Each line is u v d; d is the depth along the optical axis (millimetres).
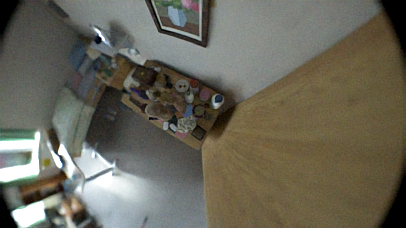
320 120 109
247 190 198
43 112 760
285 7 117
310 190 76
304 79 177
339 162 56
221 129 861
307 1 75
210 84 743
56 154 775
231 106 949
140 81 708
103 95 1666
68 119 947
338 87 84
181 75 782
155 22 330
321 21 86
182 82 765
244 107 565
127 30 484
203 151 1126
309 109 141
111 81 1051
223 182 329
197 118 741
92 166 1485
